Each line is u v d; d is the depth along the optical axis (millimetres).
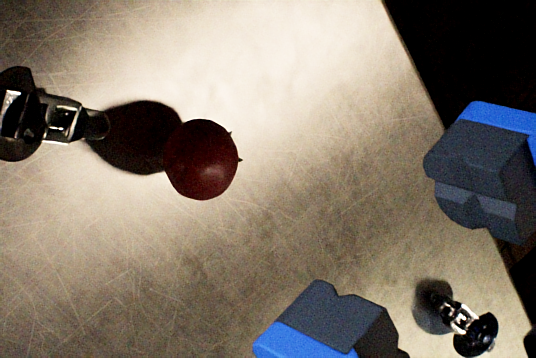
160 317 310
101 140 271
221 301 326
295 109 319
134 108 275
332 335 137
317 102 325
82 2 252
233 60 294
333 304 141
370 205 363
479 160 152
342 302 141
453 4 1828
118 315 297
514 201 153
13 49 243
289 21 304
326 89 326
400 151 365
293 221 337
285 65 309
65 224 272
